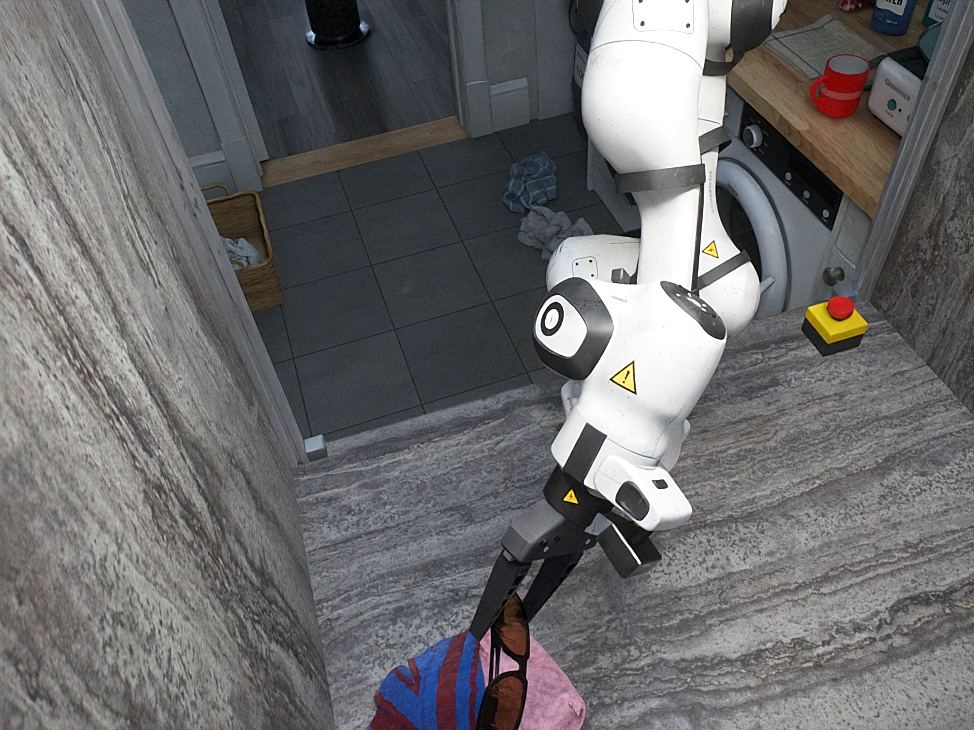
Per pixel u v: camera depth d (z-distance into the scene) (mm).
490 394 2390
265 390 1124
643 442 673
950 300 1218
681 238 795
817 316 1319
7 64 476
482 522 1170
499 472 1225
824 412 1258
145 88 778
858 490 1164
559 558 781
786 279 1886
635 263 947
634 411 666
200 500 641
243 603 690
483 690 943
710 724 969
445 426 1289
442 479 1224
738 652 1023
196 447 677
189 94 2812
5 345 368
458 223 2927
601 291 718
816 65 1758
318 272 2801
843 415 1252
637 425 669
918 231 1244
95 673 367
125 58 760
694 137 768
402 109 3459
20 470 348
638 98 726
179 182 865
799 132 1611
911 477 1172
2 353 363
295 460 1246
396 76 3644
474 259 2791
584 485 687
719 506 1162
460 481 1219
